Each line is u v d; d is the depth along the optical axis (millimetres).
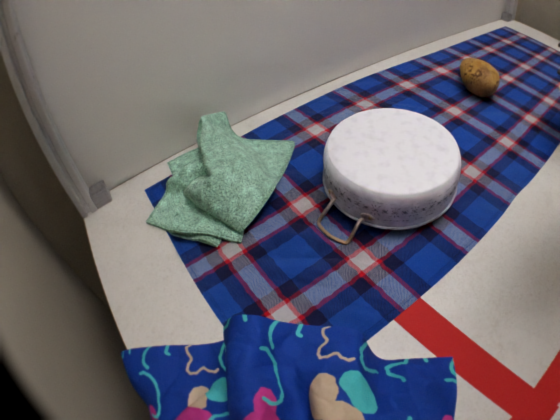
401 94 651
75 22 316
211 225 413
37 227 443
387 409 242
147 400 266
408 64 742
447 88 670
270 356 269
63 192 464
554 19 1155
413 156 427
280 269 389
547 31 1210
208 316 342
